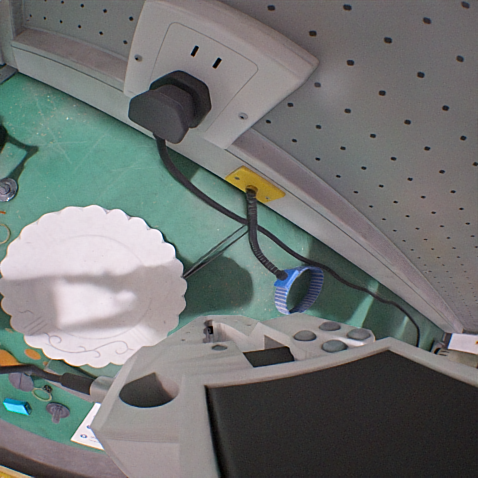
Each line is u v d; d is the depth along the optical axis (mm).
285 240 260
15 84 137
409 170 132
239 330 87
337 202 212
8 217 142
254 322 98
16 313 122
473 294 246
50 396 129
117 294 169
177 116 96
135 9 76
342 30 66
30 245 135
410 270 275
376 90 91
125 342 159
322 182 192
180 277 182
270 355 58
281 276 234
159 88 94
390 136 115
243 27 69
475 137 80
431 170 121
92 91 151
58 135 165
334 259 294
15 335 131
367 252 250
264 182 195
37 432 106
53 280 148
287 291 232
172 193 209
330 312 283
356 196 189
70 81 142
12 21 58
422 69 65
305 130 144
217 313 216
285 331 61
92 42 108
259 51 72
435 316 391
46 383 133
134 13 80
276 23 74
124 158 192
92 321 157
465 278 220
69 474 444
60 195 165
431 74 65
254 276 238
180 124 102
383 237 246
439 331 500
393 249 255
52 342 132
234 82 93
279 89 88
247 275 234
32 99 150
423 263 241
